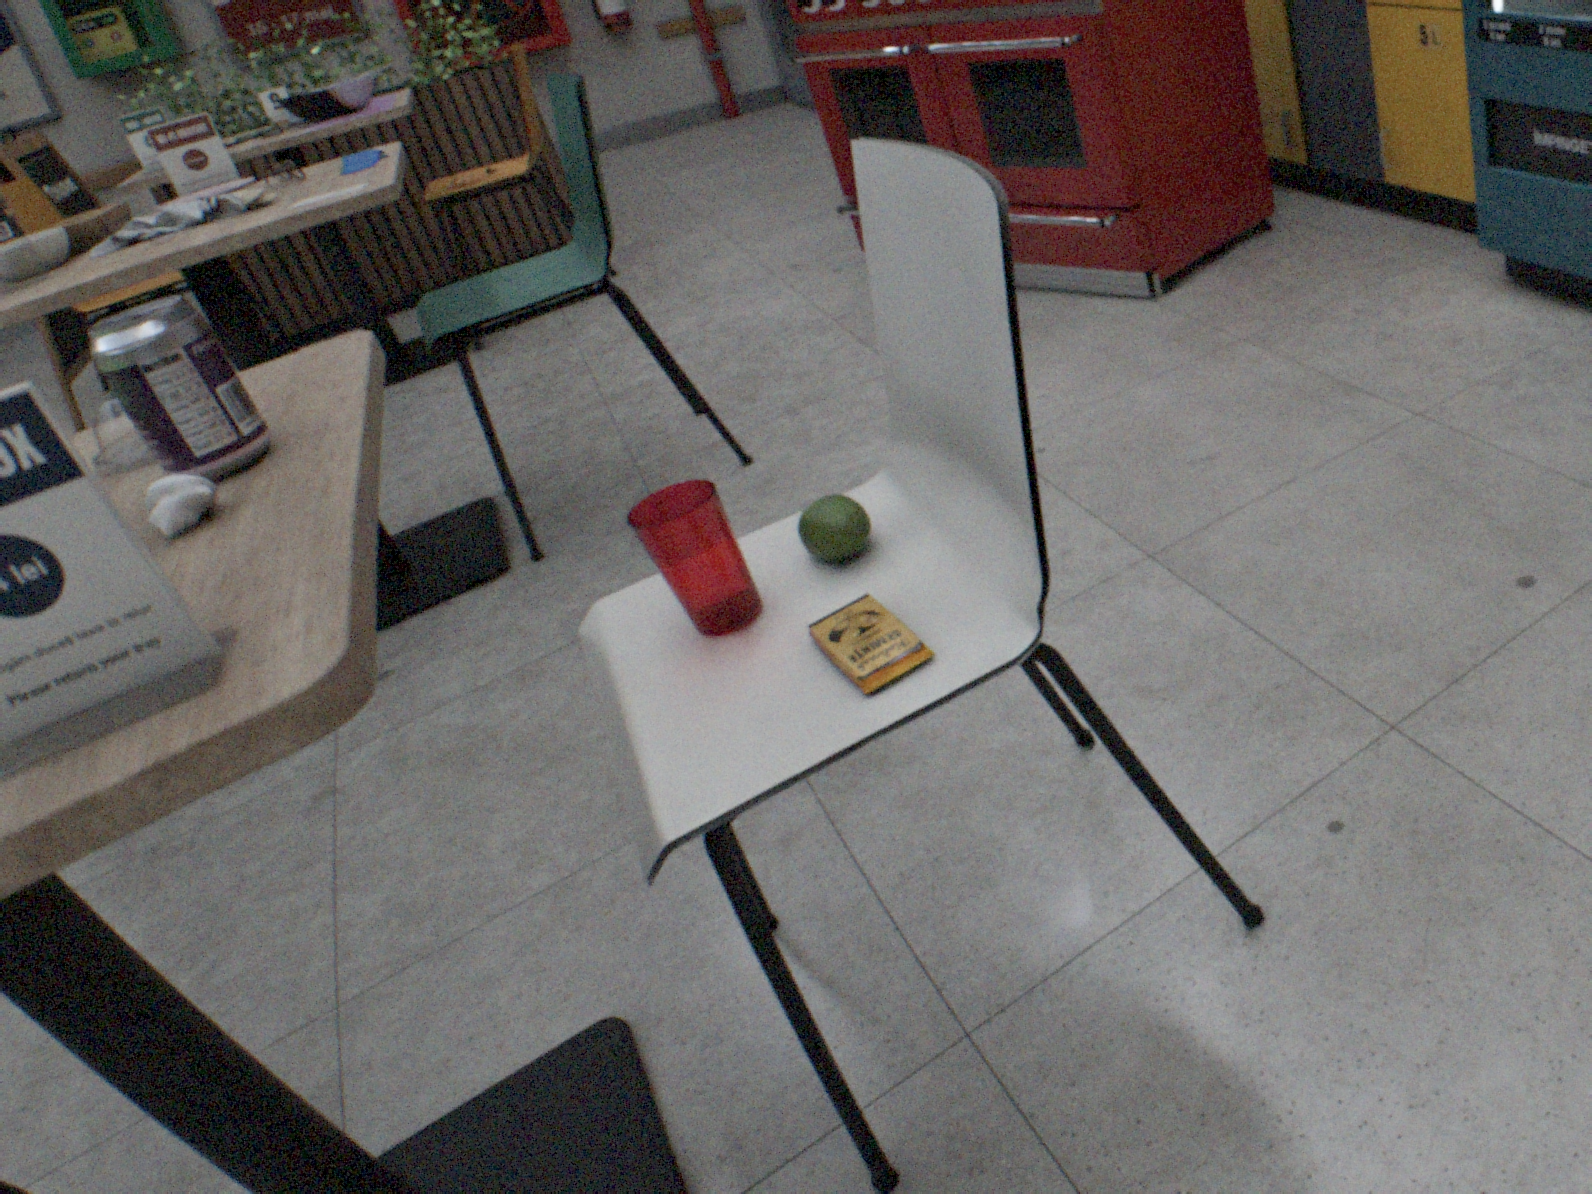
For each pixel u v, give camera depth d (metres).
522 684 1.490
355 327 3.090
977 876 1.193
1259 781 1.317
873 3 2.521
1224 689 1.463
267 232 1.270
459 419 2.369
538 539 1.859
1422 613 1.590
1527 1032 1.021
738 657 0.850
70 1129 0.823
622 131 5.333
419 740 1.378
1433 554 1.715
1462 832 1.240
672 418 2.288
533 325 2.928
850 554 0.957
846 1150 0.907
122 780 0.332
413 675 1.509
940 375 0.978
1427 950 1.105
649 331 1.880
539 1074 0.933
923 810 1.280
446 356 2.722
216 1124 0.574
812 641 0.868
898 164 0.914
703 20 5.398
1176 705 1.438
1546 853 1.210
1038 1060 0.996
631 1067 0.949
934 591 0.926
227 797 1.263
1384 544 1.744
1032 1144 0.922
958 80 2.538
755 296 2.967
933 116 2.626
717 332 2.739
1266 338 2.461
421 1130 0.869
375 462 0.605
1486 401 2.147
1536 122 2.327
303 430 0.615
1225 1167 0.908
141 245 1.265
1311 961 1.097
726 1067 0.972
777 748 0.747
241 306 1.447
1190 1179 0.898
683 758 0.742
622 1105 0.913
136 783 0.336
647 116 5.411
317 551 0.477
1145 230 2.625
